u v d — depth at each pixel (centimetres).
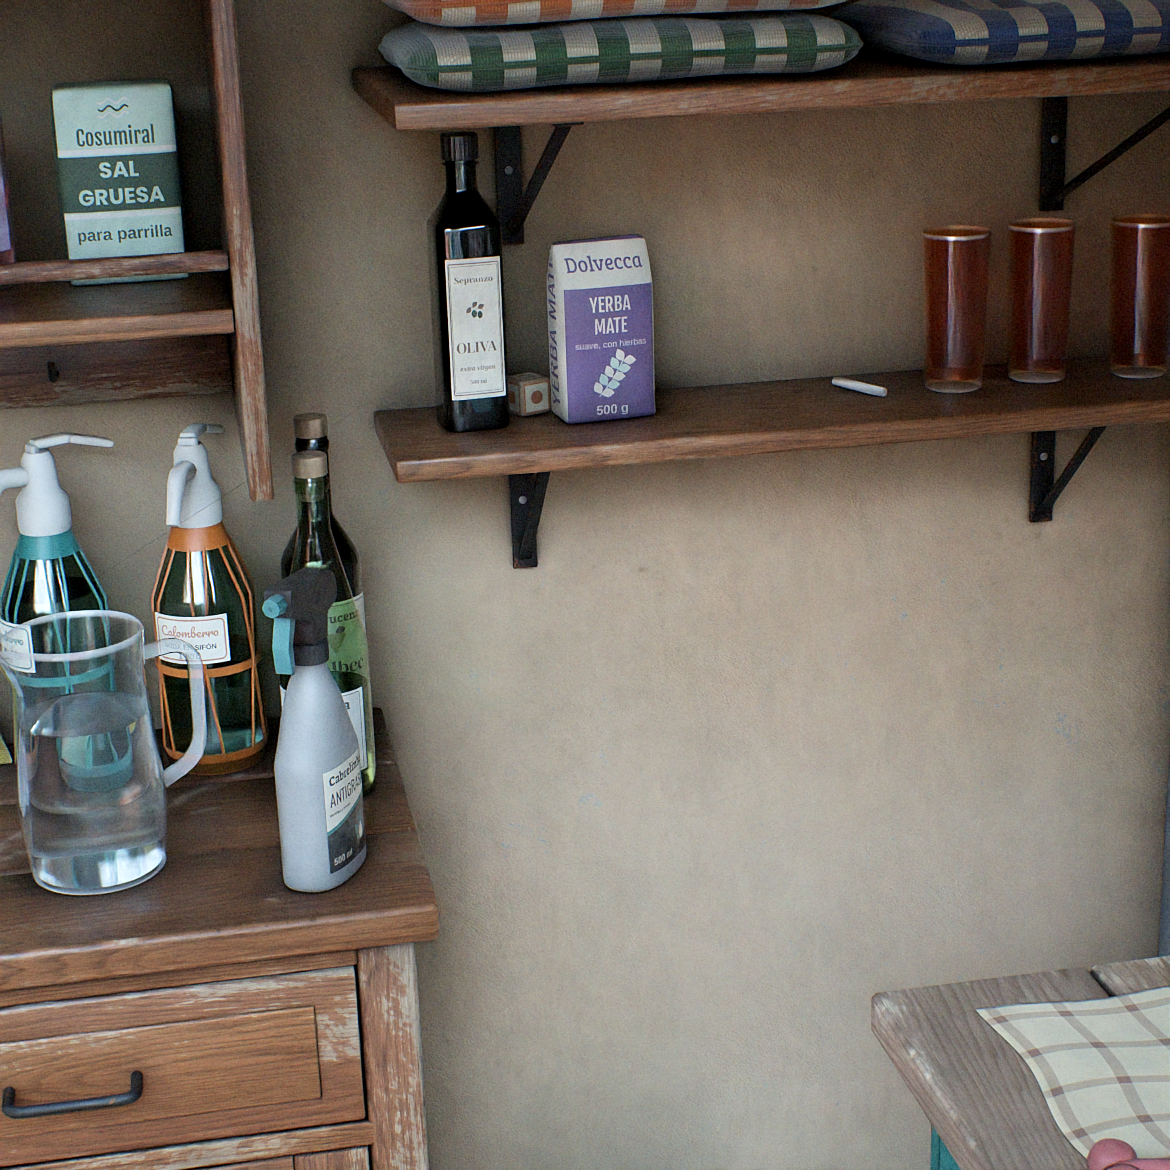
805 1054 238.1
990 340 217.3
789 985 235.1
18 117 193.4
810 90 169.6
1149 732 234.3
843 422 196.5
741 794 227.1
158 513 206.4
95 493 204.7
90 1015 172.7
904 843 232.6
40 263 169.0
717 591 219.8
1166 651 231.7
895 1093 241.9
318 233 201.4
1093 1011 161.6
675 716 223.0
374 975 176.4
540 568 215.4
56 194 195.9
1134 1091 151.0
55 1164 176.1
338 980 175.9
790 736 226.2
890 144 209.3
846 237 211.3
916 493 220.7
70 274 169.5
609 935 229.1
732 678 223.0
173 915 173.0
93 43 192.7
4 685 208.6
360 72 192.3
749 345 212.6
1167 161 215.2
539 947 228.0
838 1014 237.4
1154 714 233.7
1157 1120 147.5
